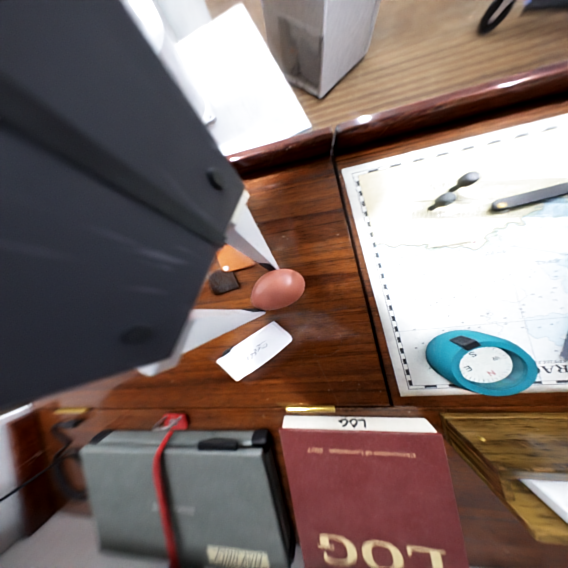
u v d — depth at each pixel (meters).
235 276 0.209
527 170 0.159
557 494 0.109
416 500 0.158
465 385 0.142
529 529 0.106
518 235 0.160
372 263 0.182
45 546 0.227
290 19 0.733
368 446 0.164
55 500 0.262
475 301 0.167
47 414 0.263
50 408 0.262
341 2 0.654
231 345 0.211
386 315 0.180
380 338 0.182
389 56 0.902
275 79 0.229
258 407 0.208
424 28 0.874
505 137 0.161
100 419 0.246
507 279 0.162
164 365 0.059
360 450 0.165
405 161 0.176
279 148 0.173
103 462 0.207
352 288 0.186
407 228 0.176
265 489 0.173
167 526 0.181
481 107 0.155
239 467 0.177
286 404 0.200
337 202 0.188
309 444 0.174
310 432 0.173
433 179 0.172
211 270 0.214
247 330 0.207
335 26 0.707
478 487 0.168
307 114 0.977
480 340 0.141
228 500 0.180
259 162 0.187
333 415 0.191
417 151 0.174
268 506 0.172
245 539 0.177
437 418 0.174
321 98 0.963
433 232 0.172
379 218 0.181
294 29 0.754
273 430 0.203
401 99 0.895
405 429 0.164
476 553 0.169
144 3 0.176
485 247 0.165
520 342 0.161
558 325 0.156
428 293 0.174
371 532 0.164
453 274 0.170
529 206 0.154
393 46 0.899
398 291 0.178
